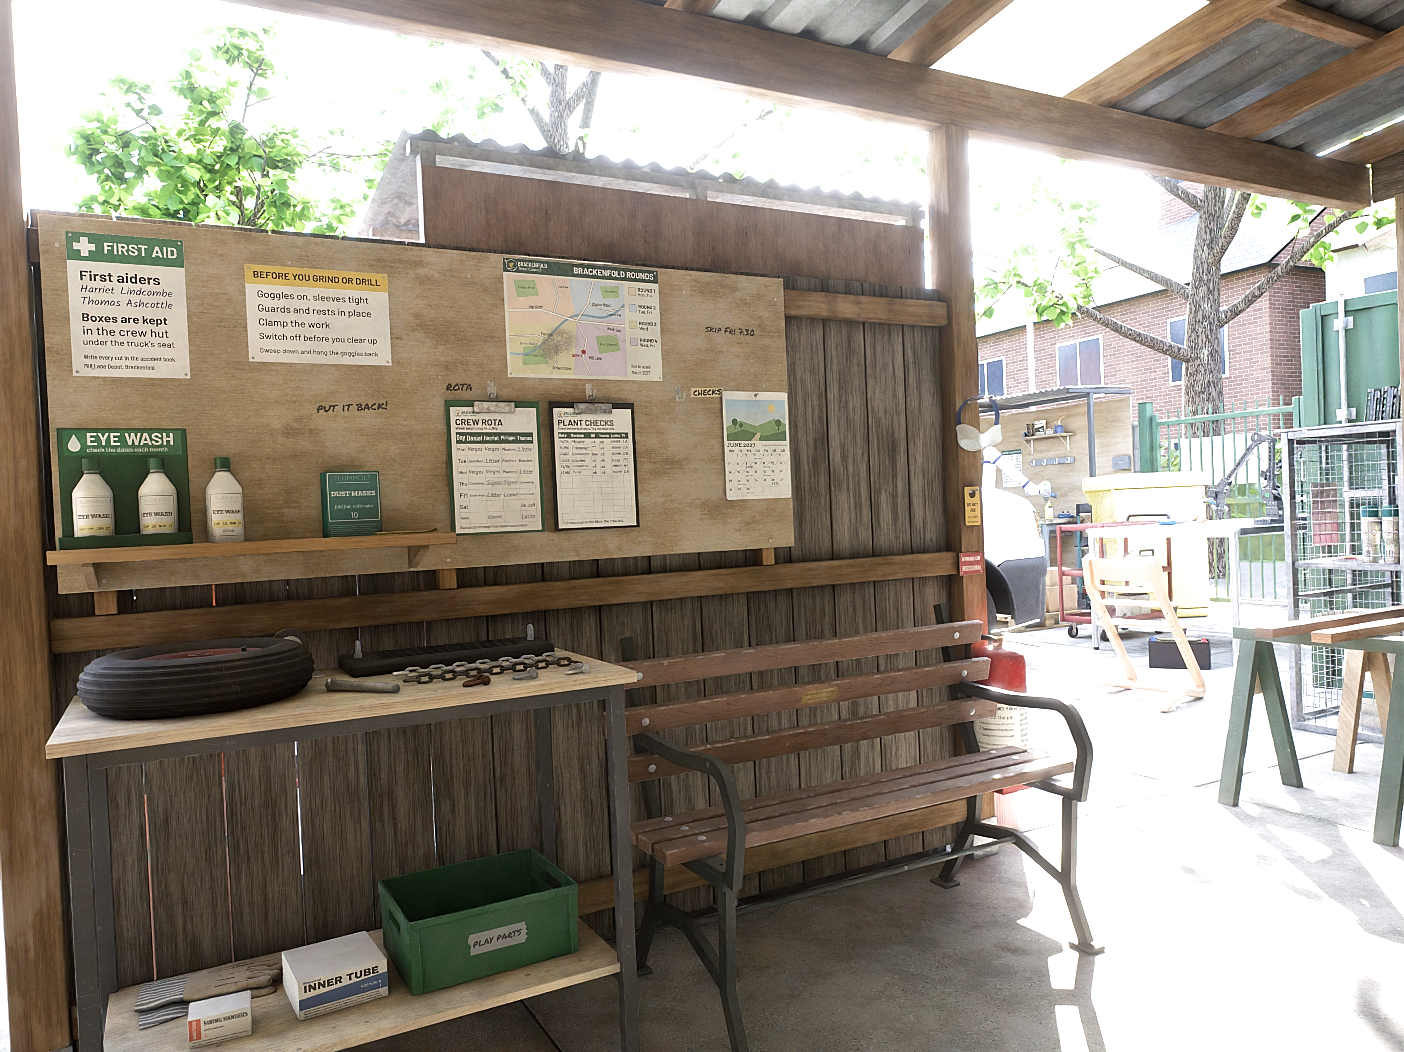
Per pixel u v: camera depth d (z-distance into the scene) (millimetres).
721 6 2900
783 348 2781
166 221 2105
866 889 2898
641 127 13741
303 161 11123
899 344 3045
